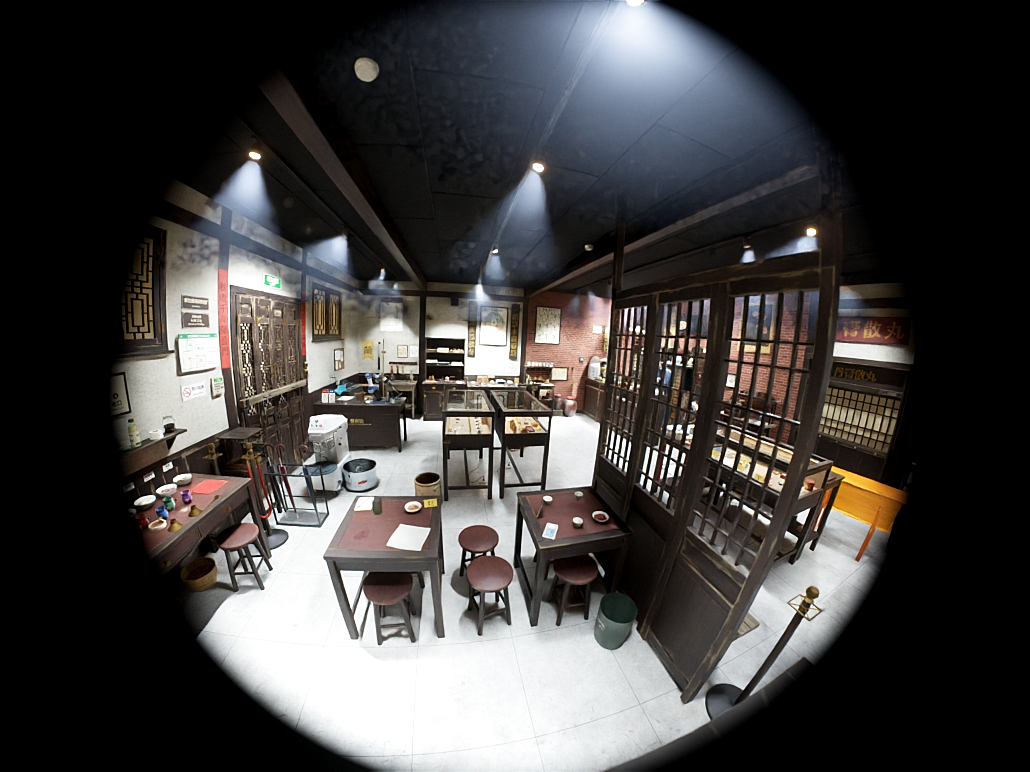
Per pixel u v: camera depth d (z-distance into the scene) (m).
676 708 0.999
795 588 1.631
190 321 1.595
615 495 1.968
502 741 0.899
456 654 1.352
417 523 1.581
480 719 0.998
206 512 1.232
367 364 5.986
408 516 1.638
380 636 1.328
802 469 0.755
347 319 5.151
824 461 1.723
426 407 5.854
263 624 1.251
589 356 7.086
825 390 0.712
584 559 1.698
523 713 1.039
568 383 7.098
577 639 1.486
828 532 2.213
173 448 1.448
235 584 1.404
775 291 0.858
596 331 6.993
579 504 1.899
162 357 1.363
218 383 1.927
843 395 2.769
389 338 5.994
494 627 1.565
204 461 1.752
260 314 2.518
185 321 1.545
